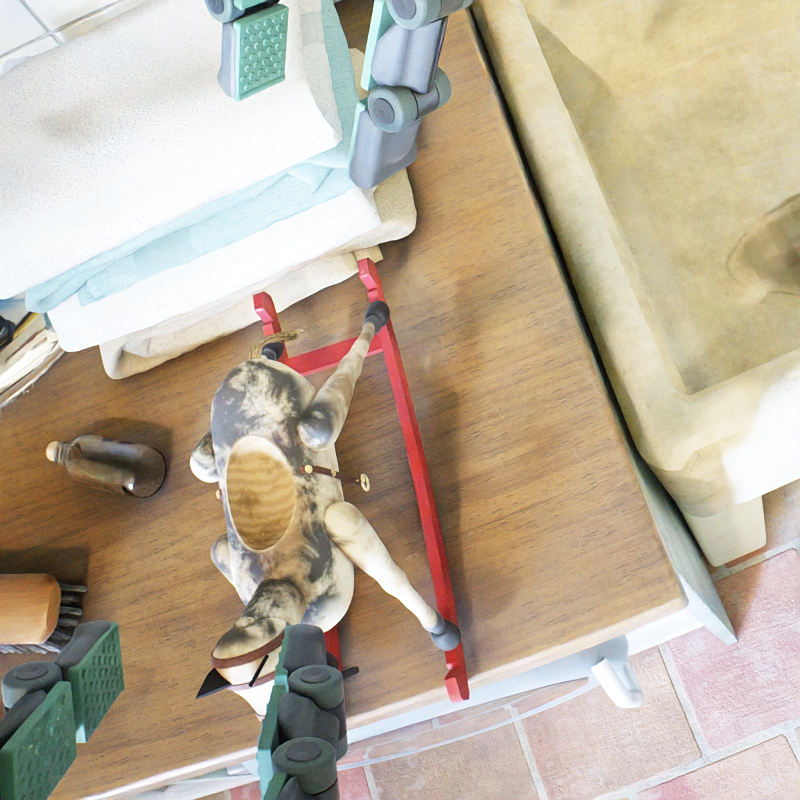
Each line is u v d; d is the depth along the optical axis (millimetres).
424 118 733
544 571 511
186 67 558
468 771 1164
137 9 605
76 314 561
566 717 1202
